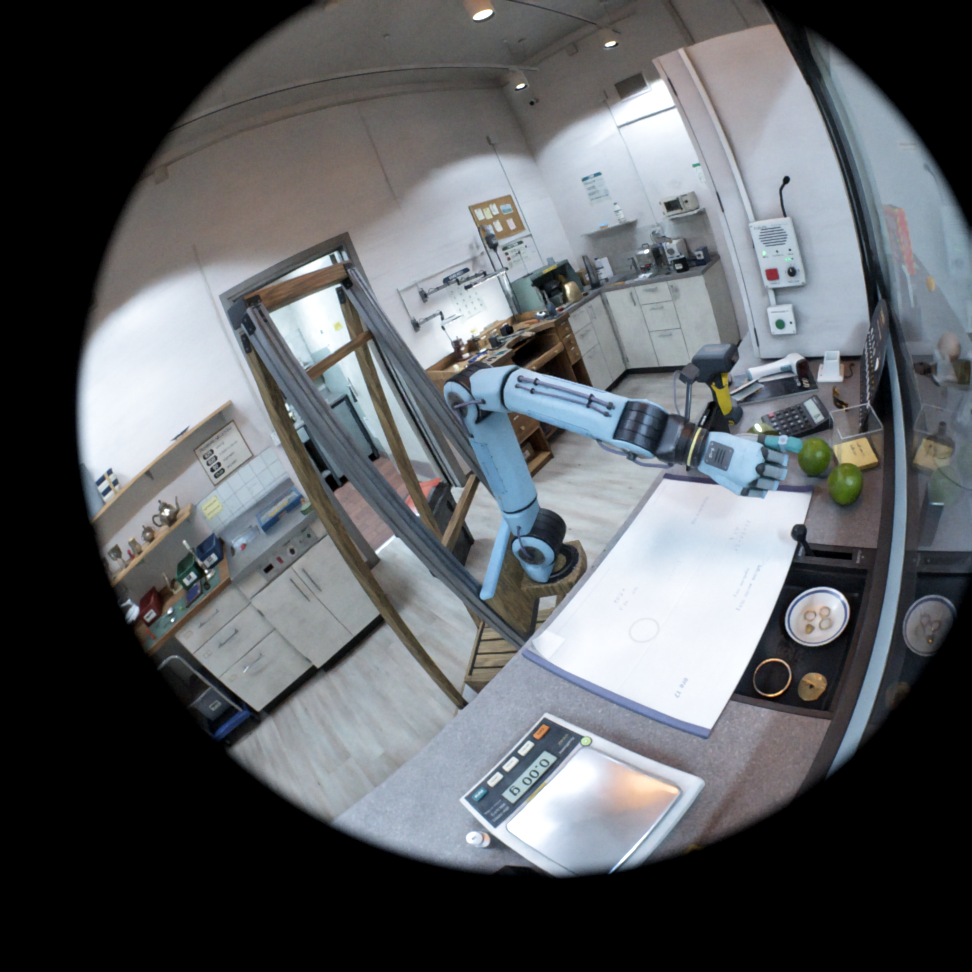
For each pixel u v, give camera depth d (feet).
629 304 11.821
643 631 1.869
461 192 10.799
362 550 8.935
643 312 11.669
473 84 10.765
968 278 5.710
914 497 1.565
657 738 1.311
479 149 11.148
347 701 5.432
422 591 7.773
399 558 9.109
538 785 1.100
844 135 4.055
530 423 10.032
